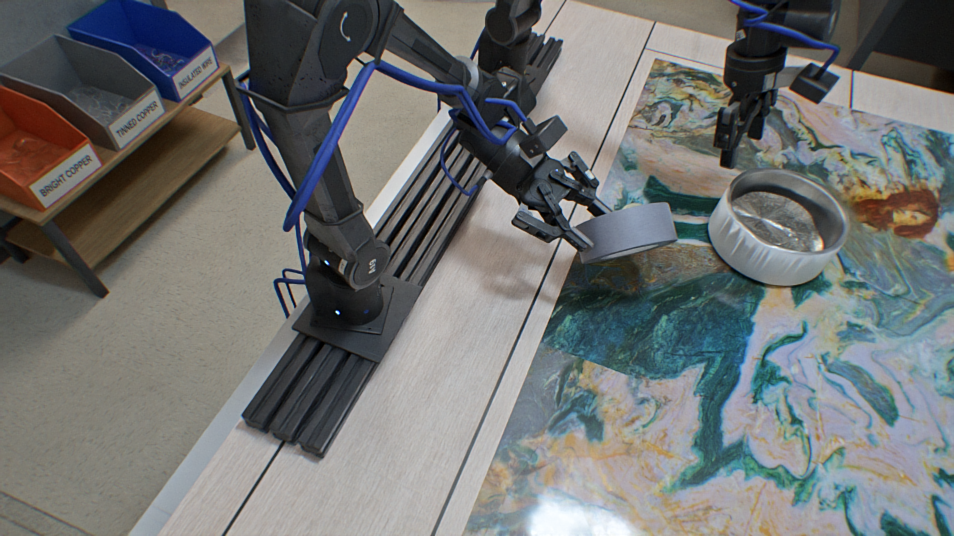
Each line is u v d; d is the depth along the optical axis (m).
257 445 0.697
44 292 1.832
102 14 1.867
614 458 0.707
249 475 0.676
